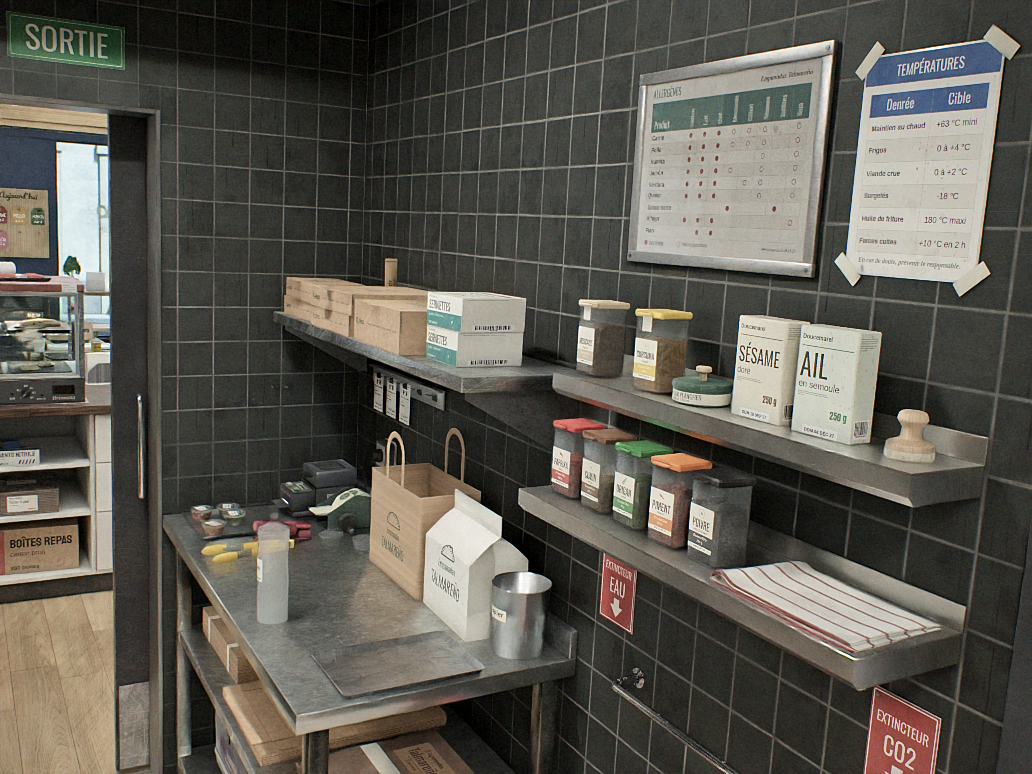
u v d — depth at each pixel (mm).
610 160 1885
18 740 3271
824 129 1407
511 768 2309
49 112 4609
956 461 1226
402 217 2766
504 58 2232
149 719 3119
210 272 2827
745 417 1453
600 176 1915
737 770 1535
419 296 2432
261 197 2864
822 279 1433
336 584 2382
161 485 2851
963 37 1222
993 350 1200
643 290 1807
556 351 2077
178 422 2851
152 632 3005
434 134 2568
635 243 1810
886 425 1338
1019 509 1177
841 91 1392
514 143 2203
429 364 1970
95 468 4438
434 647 2053
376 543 2518
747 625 1305
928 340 1280
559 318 2063
